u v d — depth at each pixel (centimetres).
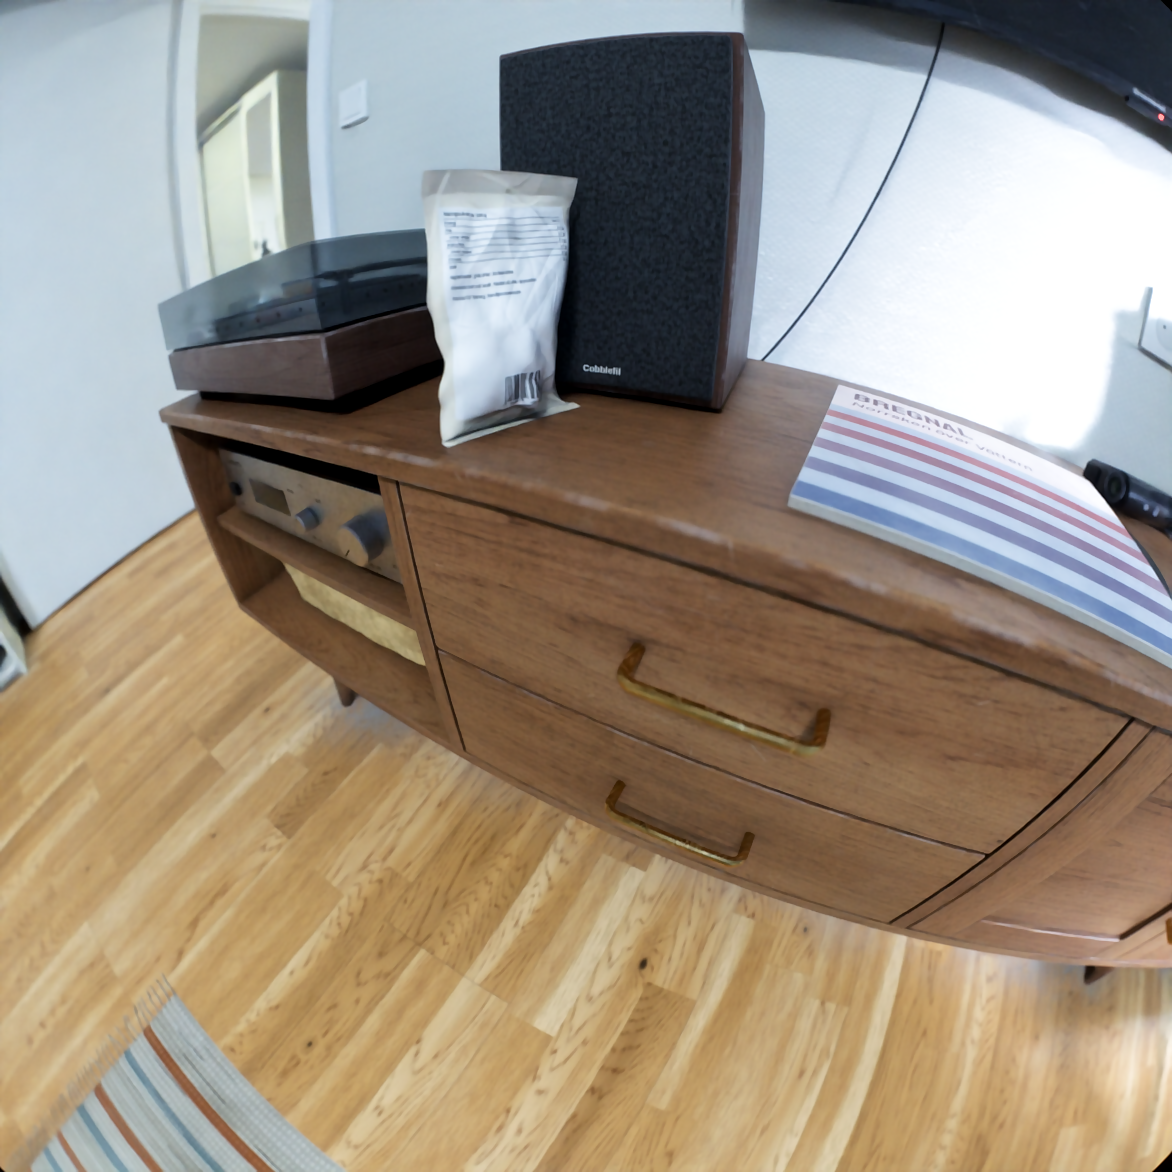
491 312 28.0
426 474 29.6
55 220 58.2
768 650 25.3
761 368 50.6
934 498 25.0
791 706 26.5
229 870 55.8
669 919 55.9
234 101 196.9
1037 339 36.5
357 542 45.0
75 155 51.5
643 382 35.8
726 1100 35.0
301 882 56.8
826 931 51.8
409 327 39.2
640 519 23.9
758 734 24.4
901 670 21.6
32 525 87.0
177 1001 36.4
